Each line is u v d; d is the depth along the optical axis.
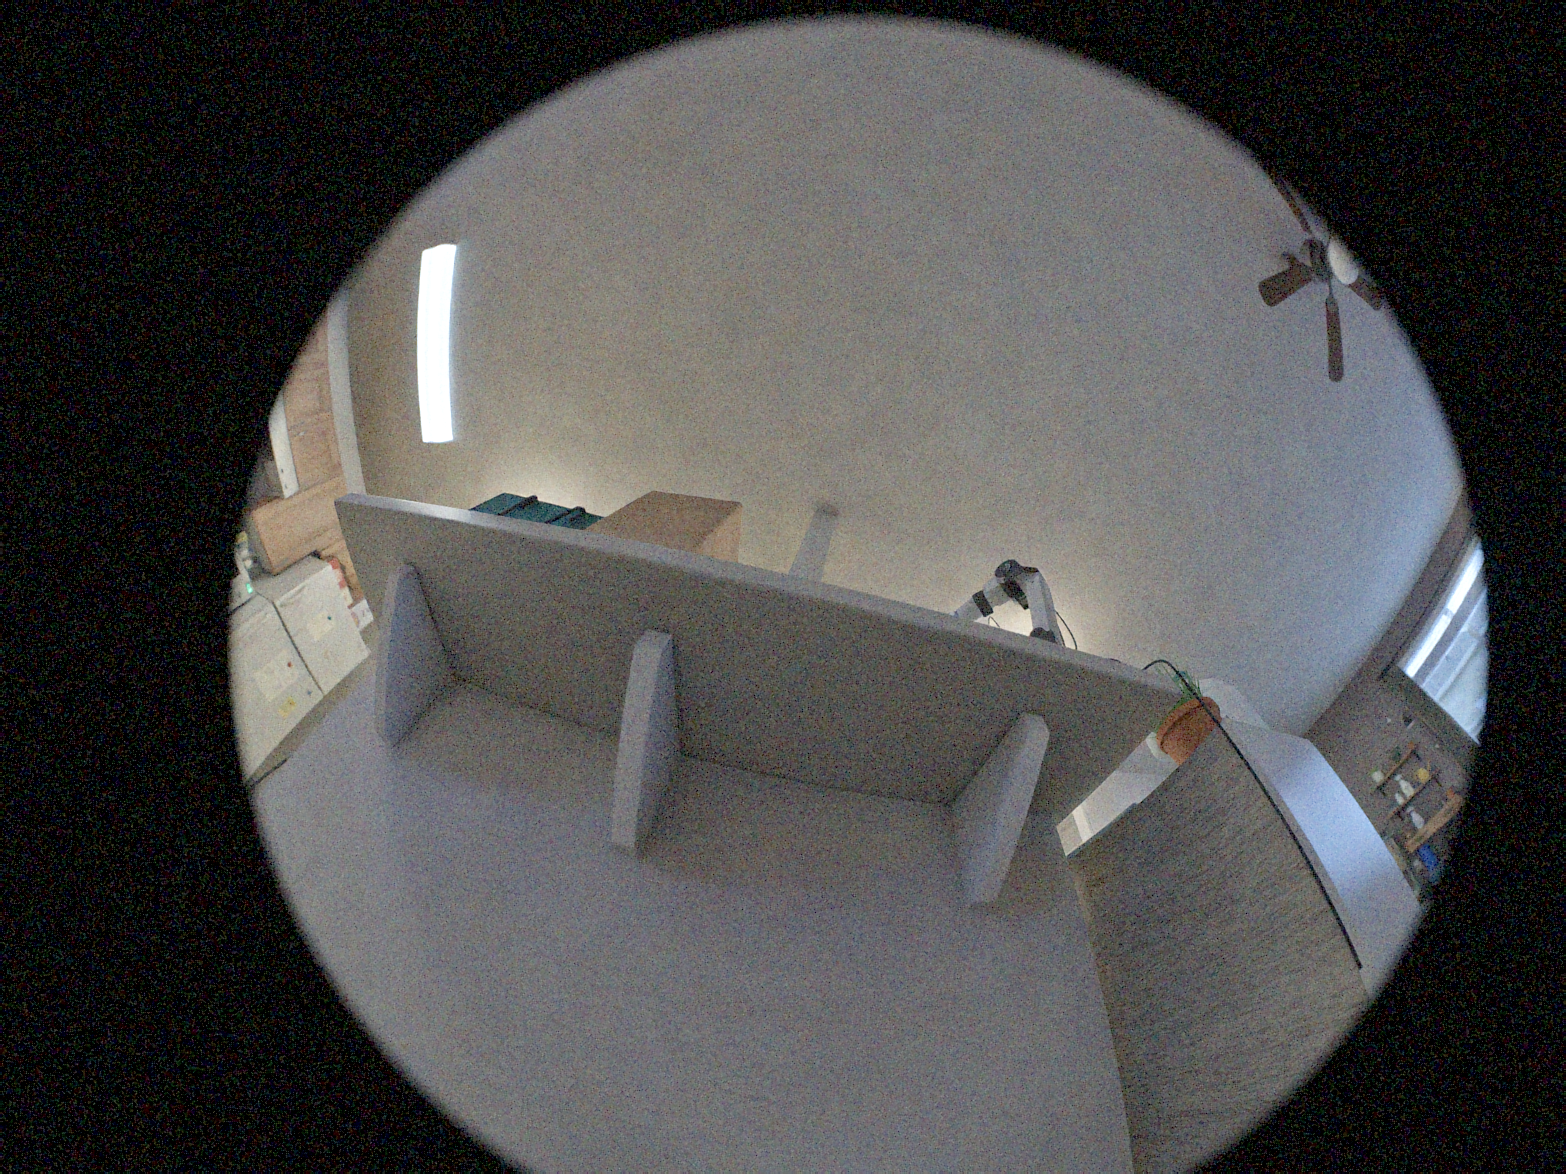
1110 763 0.493
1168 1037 0.242
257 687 0.629
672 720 0.434
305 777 0.200
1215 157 0.535
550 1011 0.204
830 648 0.384
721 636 0.380
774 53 0.501
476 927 0.228
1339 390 1.048
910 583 2.053
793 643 0.382
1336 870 0.175
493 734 0.407
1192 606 2.041
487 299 1.054
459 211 0.681
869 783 0.515
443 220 0.675
